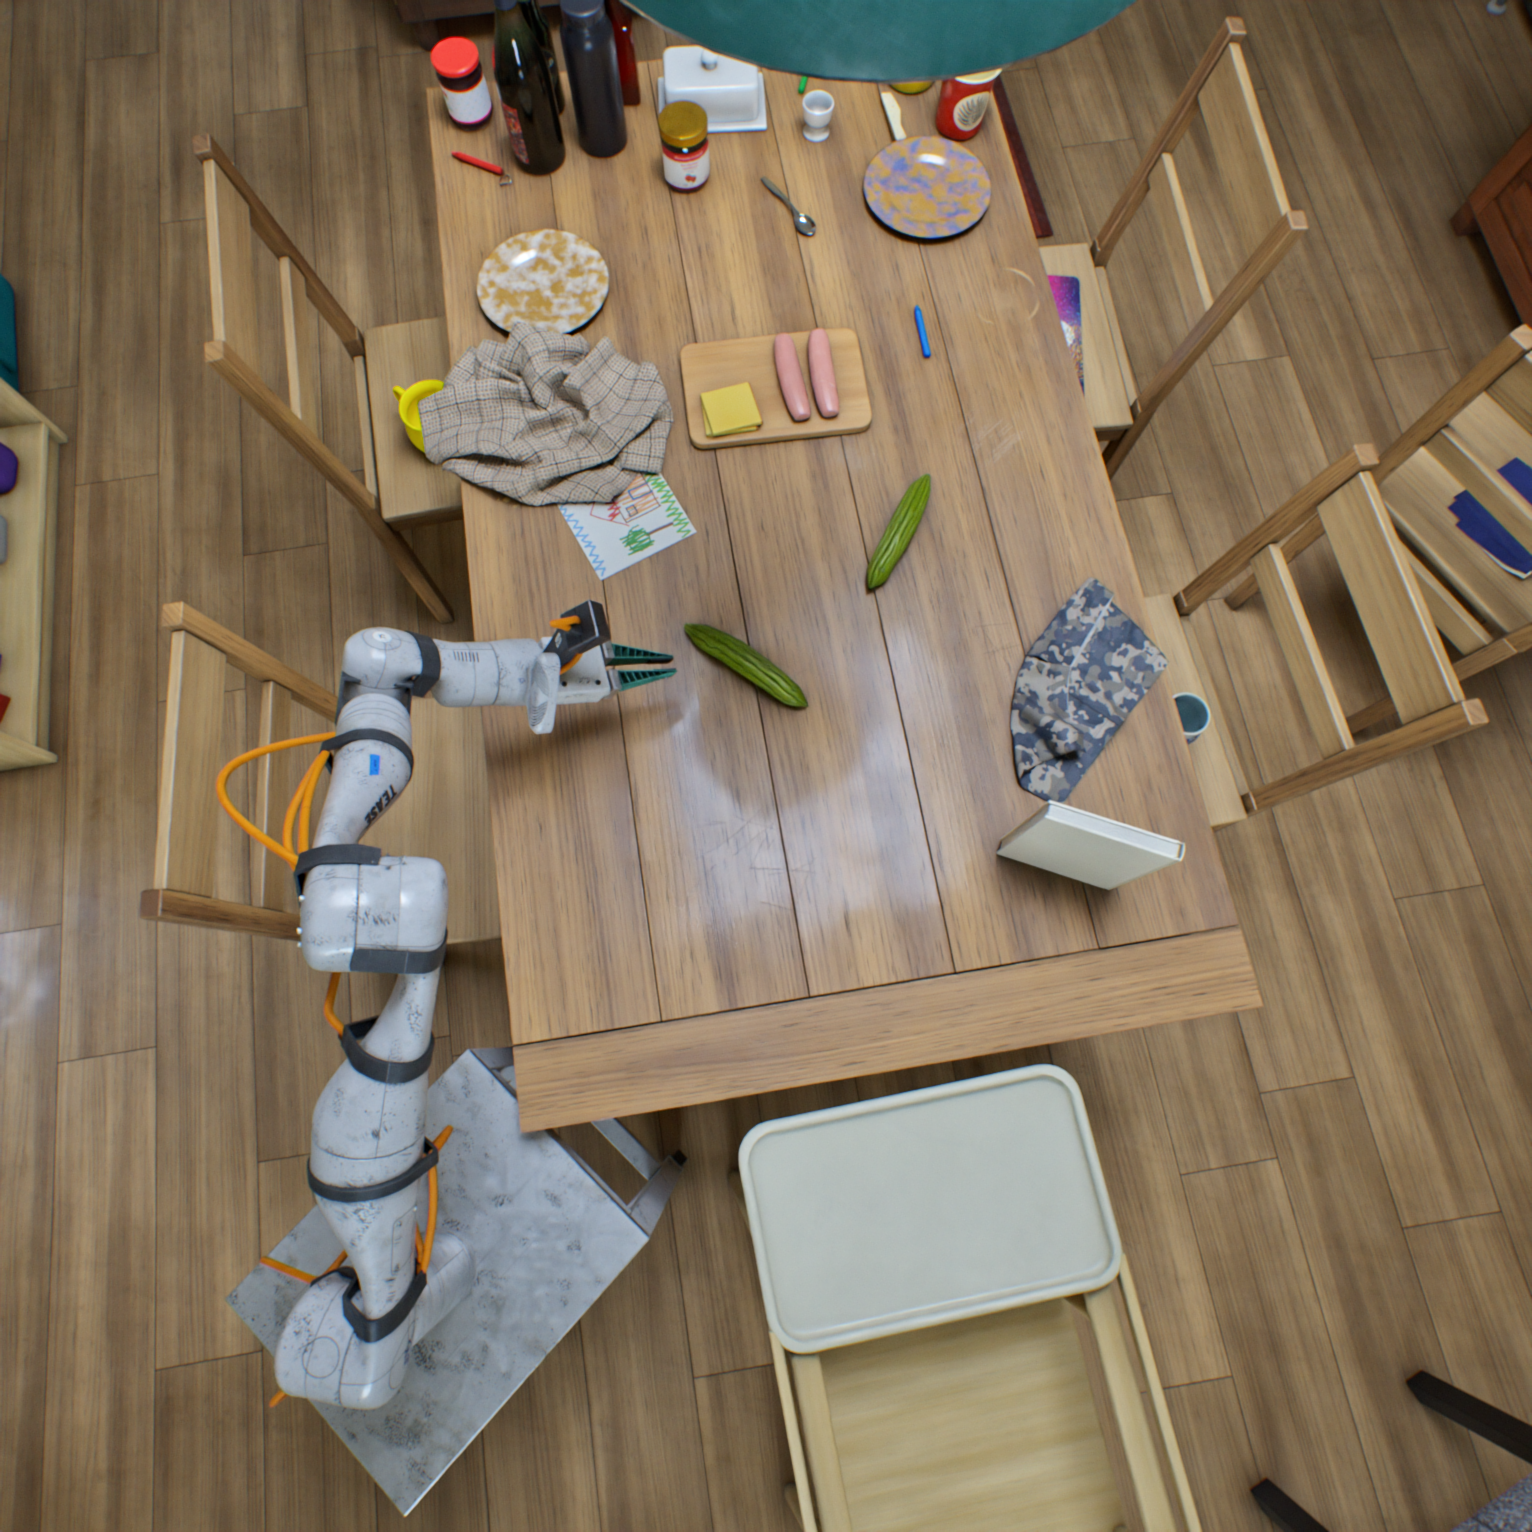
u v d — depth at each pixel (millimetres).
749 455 1373
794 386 1356
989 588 1318
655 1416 1714
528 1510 1676
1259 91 2513
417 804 1538
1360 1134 1835
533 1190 1176
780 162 1514
